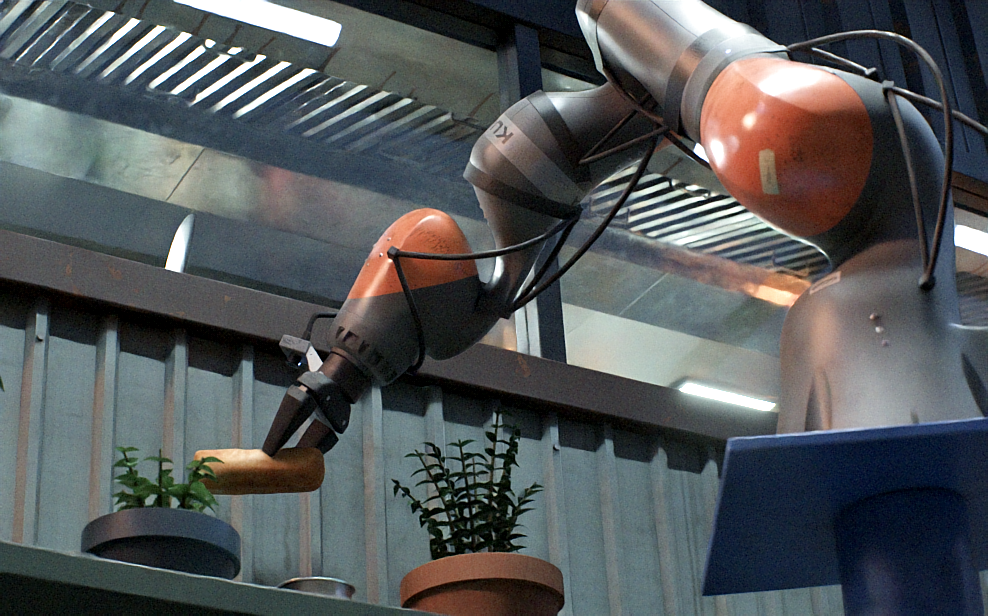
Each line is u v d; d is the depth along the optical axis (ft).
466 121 11.314
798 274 13.377
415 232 6.807
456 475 6.469
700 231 12.975
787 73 5.514
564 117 6.719
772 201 5.433
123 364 7.015
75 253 7.009
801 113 5.352
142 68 10.942
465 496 6.822
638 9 6.434
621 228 13.158
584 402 8.075
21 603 4.840
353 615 5.168
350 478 7.344
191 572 5.541
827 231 5.513
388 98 10.973
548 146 6.684
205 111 11.601
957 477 4.868
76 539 6.558
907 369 4.955
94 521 5.618
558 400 7.999
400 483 7.465
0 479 6.500
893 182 5.444
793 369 5.198
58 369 6.846
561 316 8.424
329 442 6.891
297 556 7.040
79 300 6.949
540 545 7.702
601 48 6.637
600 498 7.999
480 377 7.823
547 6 9.335
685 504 8.253
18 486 6.513
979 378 5.067
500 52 9.257
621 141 6.771
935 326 5.095
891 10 11.202
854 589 4.895
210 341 7.285
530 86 9.032
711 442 8.429
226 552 5.661
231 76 10.916
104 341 6.978
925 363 4.977
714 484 8.352
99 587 4.778
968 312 14.340
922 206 5.445
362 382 6.781
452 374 7.748
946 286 5.252
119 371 6.990
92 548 5.589
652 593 7.907
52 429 6.714
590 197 12.502
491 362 7.895
